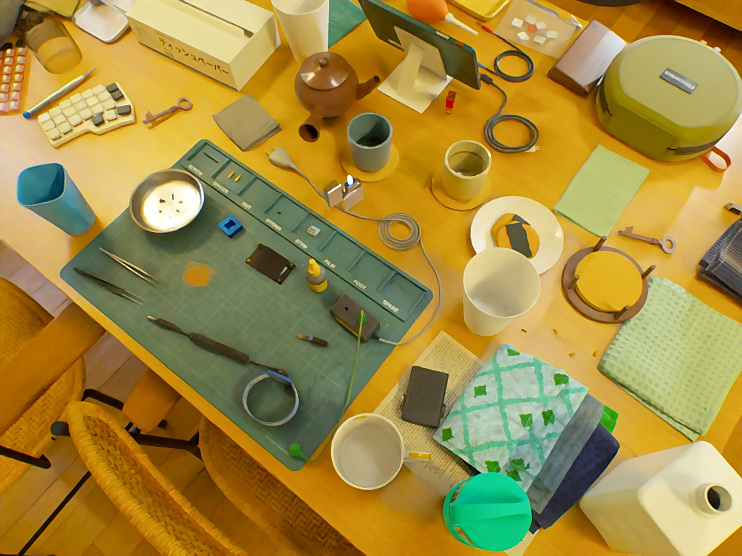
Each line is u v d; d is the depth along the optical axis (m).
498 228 0.789
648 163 0.846
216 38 0.876
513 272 0.687
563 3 1.979
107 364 1.473
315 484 0.669
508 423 0.642
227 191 0.827
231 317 0.753
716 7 1.736
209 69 0.901
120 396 1.439
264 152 0.863
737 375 0.709
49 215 0.744
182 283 0.774
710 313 0.735
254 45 0.891
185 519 0.692
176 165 0.853
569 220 0.808
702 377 0.703
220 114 0.888
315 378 0.718
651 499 0.490
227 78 0.894
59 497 1.343
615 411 0.687
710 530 0.475
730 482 0.493
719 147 0.856
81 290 0.771
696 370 0.710
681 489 0.487
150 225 0.796
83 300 0.768
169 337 0.742
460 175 0.755
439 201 0.819
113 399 1.135
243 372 0.722
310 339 0.729
